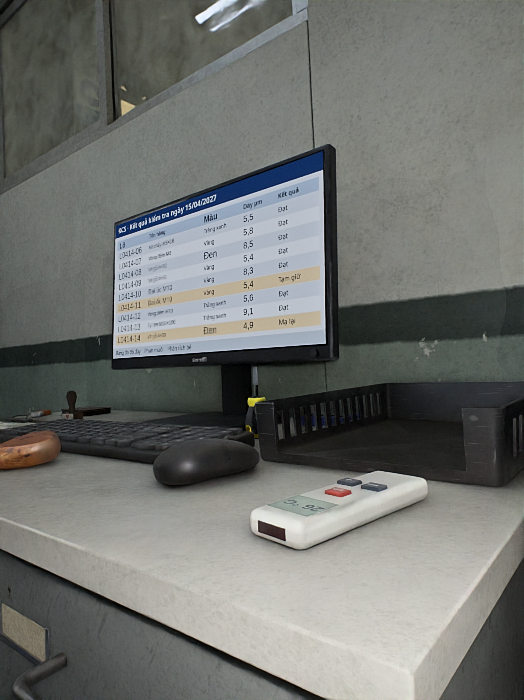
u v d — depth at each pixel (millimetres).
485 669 284
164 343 913
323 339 693
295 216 738
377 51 821
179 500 394
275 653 205
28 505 401
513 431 419
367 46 833
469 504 348
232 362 804
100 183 1337
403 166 795
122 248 1017
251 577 247
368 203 835
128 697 304
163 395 1179
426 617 201
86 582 296
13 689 317
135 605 266
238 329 797
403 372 798
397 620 200
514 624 343
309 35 906
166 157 1163
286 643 202
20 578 394
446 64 750
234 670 247
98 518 357
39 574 374
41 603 373
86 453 620
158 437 605
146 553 285
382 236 819
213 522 335
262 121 978
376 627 196
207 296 848
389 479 362
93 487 452
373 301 831
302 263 725
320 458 484
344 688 185
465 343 737
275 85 957
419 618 201
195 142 1100
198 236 872
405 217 794
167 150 1161
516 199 691
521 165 687
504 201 701
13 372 1676
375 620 201
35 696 307
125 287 1002
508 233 698
